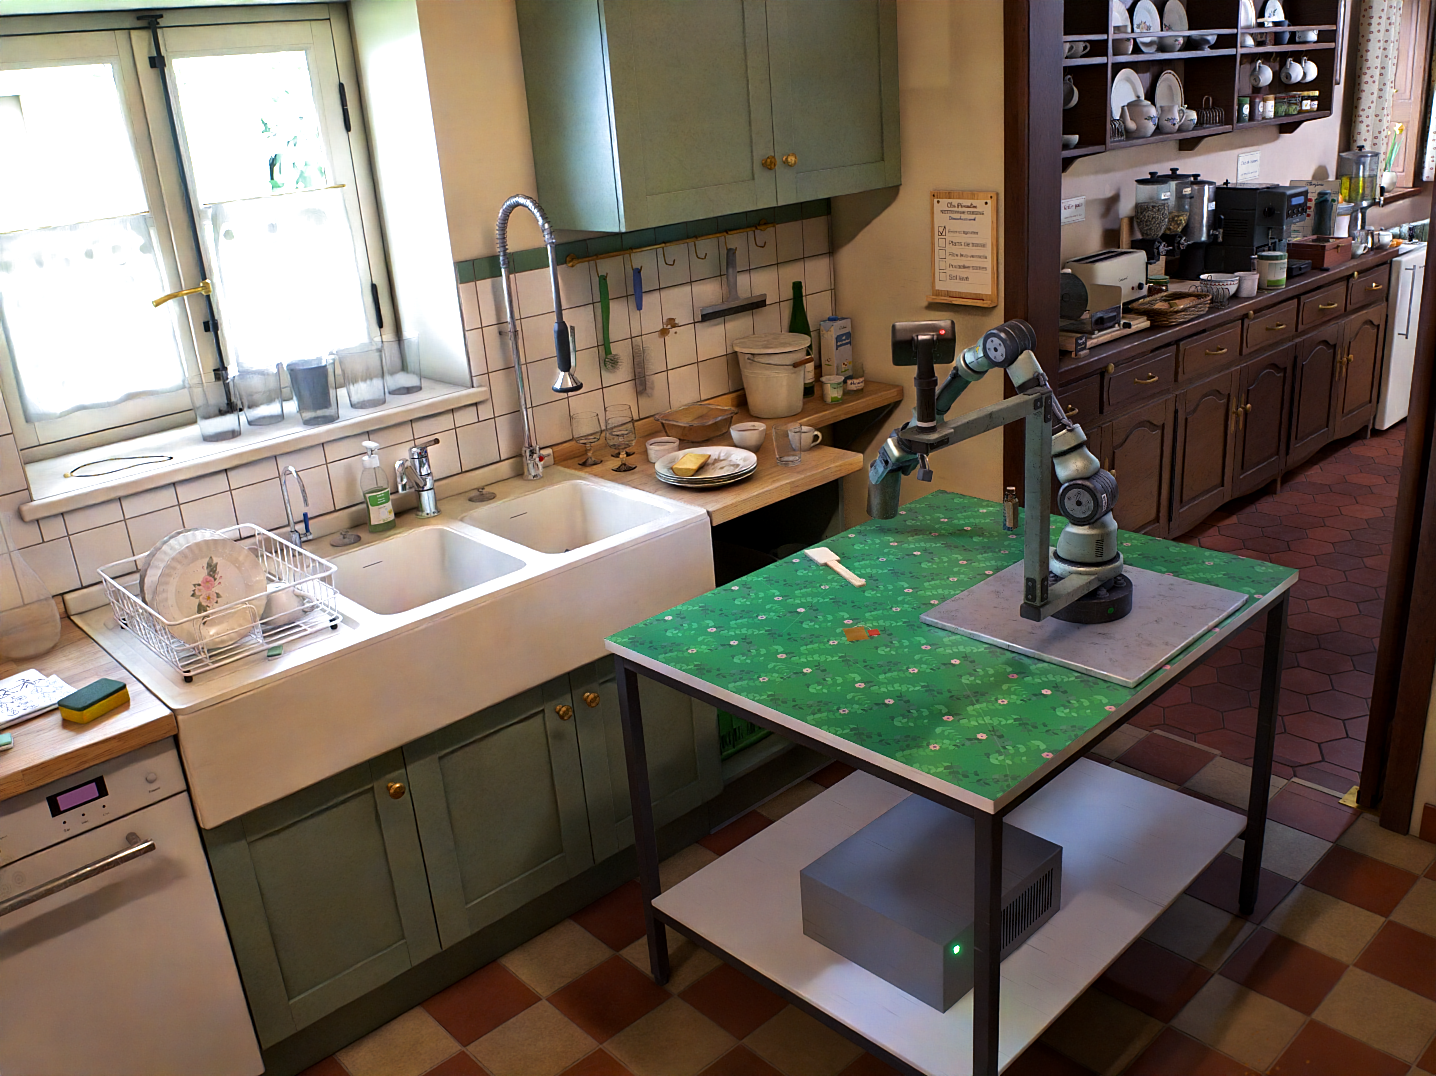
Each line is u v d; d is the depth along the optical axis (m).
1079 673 2.072
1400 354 5.665
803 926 2.385
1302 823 2.978
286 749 2.155
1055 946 2.305
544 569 2.479
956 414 3.555
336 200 2.942
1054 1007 2.155
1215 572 2.422
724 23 2.850
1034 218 3.204
